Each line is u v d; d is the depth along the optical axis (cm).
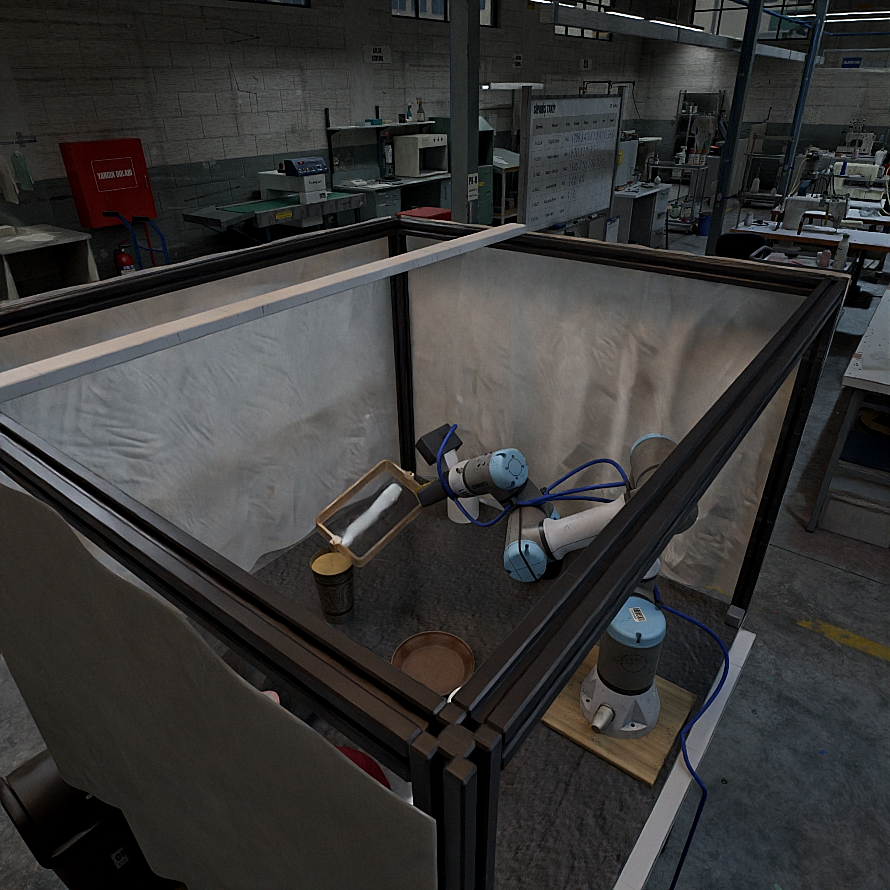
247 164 645.5
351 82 718.6
